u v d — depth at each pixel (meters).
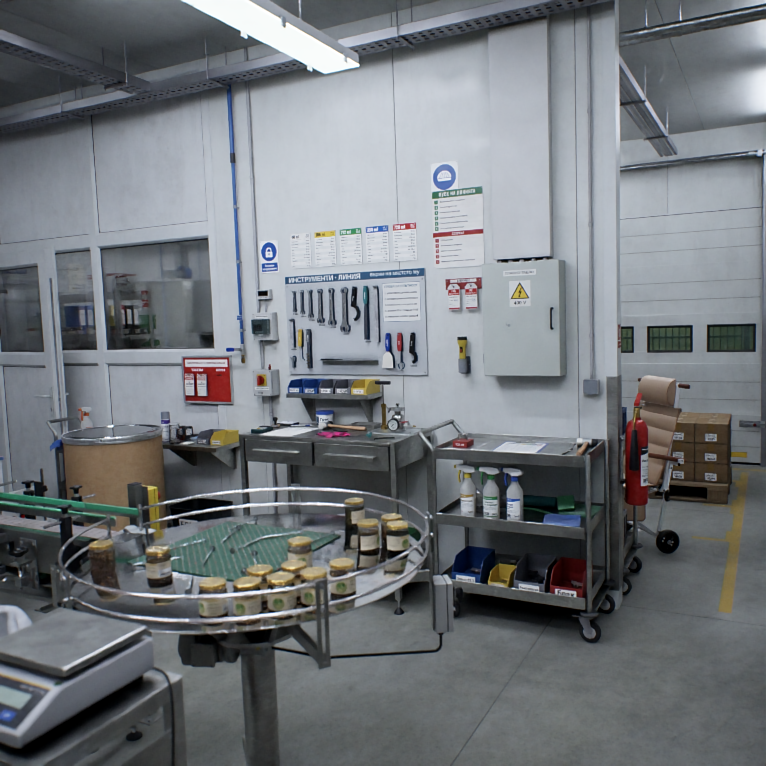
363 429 4.149
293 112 4.421
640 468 3.699
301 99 4.388
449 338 4.101
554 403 3.865
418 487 4.277
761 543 4.765
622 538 3.870
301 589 1.687
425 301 4.134
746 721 2.751
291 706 2.966
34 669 1.348
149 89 4.556
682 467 5.911
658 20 4.329
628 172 7.457
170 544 2.326
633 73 5.297
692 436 5.855
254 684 2.150
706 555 4.573
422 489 4.266
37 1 3.790
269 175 4.542
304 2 3.910
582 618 3.429
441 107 3.994
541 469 3.931
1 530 2.622
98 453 4.201
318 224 4.416
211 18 4.076
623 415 4.208
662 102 6.082
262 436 4.134
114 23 4.099
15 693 1.290
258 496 4.818
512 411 3.974
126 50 4.510
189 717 2.911
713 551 4.643
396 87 4.103
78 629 1.452
